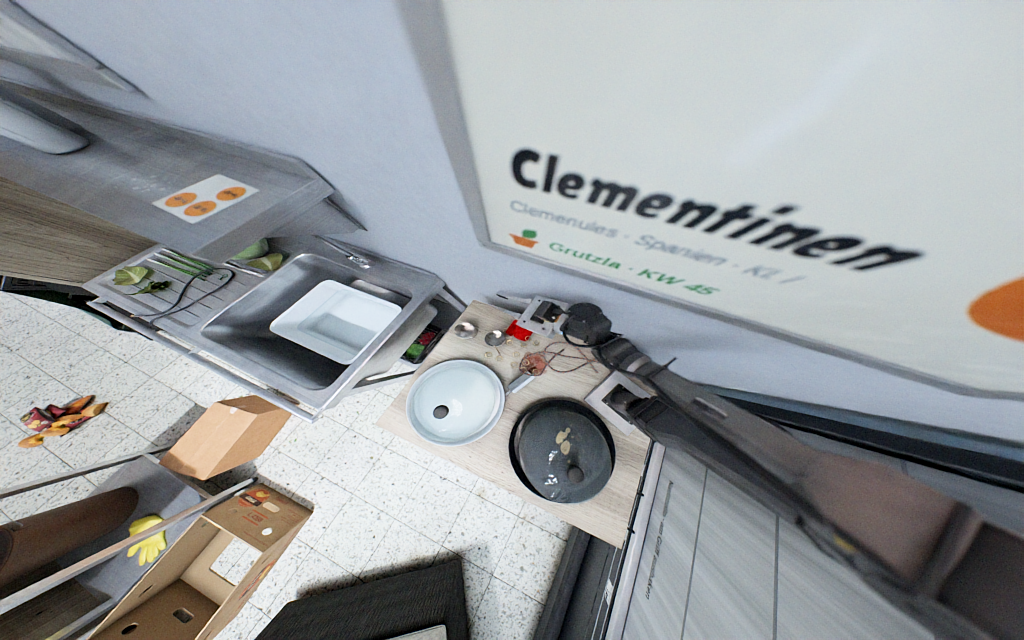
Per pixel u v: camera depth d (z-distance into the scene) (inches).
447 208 10.62
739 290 7.94
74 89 13.51
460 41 4.02
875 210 4.15
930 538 4.93
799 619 15.52
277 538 36.33
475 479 44.99
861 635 13.39
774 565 17.81
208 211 10.68
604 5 3.05
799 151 3.75
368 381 28.96
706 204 5.27
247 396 49.03
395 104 6.13
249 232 10.83
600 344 13.78
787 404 24.54
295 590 37.71
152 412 50.44
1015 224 3.63
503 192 7.56
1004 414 9.90
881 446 15.47
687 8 2.83
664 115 3.96
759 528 19.80
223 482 44.54
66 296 53.58
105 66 9.74
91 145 13.50
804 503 5.76
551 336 16.62
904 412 14.06
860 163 3.62
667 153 4.53
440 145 6.96
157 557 34.69
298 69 6.21
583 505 16.97
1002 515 11.81
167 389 52.78
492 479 17.69
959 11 2.26
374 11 4.30
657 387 9.91
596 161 5.26
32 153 13.06
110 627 31.45
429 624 29.89
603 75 3.74
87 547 35.18
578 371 21.74
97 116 15.23
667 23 3.00
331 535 40.96
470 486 44.46
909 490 5.56
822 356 10.97
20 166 12.44
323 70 5.95
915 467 14.71
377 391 52.82
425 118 6.21
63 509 32.88
